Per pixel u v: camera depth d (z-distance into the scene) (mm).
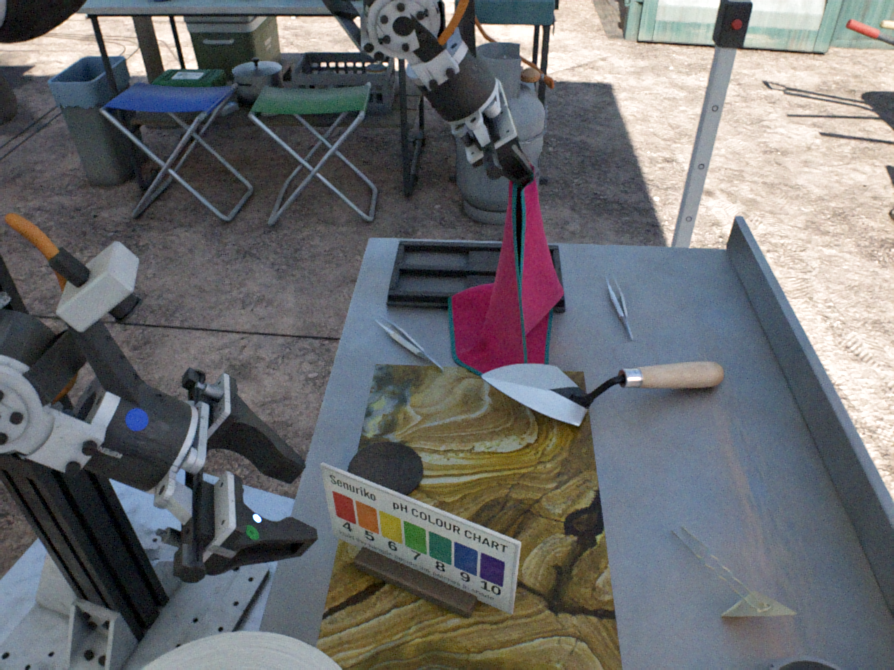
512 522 577
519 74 2184
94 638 791
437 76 531
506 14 2333
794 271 2260
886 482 1583
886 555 522
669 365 683
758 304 794
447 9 4787
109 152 2645
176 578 846
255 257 2325
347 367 730
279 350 1952
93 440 349
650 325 785
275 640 262
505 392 620
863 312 2088
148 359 1922
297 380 1856
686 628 506
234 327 2033
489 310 744
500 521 578
